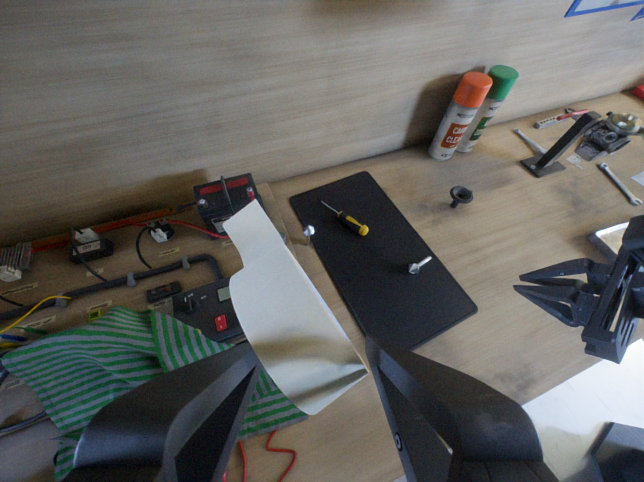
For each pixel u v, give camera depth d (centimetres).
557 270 34.0
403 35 48.1
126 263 49.3
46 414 36.7
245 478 36.4
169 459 5.9
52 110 37.9
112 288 46.7
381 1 42.3
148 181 52.6
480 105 59.5
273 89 47.0
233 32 38.3
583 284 34.1
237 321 40.7
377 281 52.4
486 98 61.1
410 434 9.3
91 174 47.3
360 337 46.8
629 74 87.9
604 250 57.4
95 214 54.3
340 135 61.6
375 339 12.6
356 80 51.8
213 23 36.6
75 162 44.7
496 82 58.1
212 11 35.6
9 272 44.6
